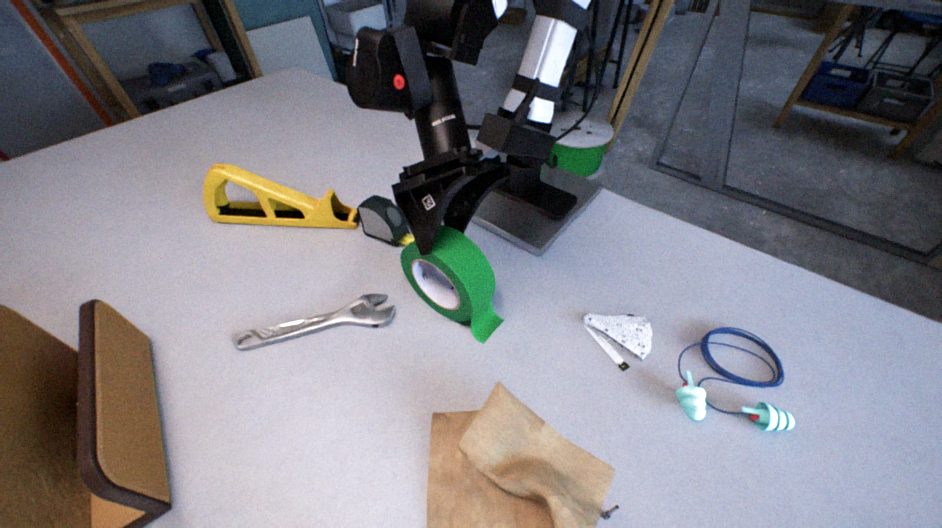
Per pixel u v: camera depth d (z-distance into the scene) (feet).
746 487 1.241
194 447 1.333
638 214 2.205
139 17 7.197
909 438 1.344
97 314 1.341
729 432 1.360
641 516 1.187
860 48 11.035
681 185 6.781
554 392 1.466
